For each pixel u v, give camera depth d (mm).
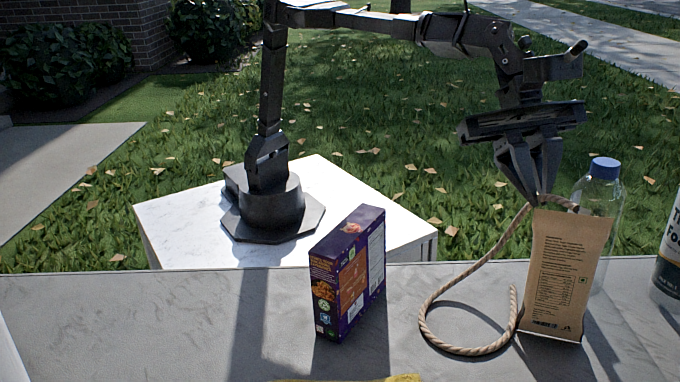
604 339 564
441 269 700
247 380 531
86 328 617
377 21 641
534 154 574
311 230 906
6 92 4005
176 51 6264
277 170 918
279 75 811
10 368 471
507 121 574
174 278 706
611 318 595
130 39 5343
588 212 578
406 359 549
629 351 546
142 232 1024
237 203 1009
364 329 595
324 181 1109
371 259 603
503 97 565
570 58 451
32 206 2529
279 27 749
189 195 1072
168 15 6030
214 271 718
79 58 4073
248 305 645
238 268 723
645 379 511
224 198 1052
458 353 548
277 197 884
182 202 1042
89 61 4299
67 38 4086
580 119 552
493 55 558
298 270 711
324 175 1139
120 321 626
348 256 542
